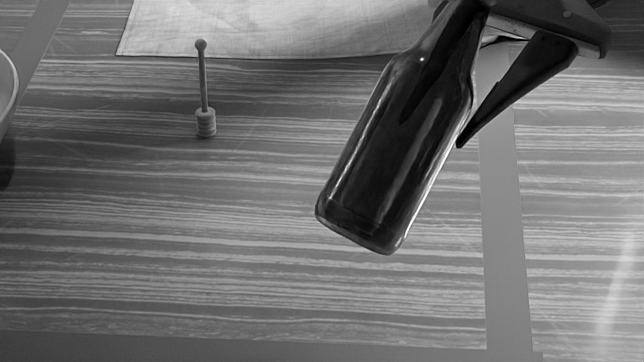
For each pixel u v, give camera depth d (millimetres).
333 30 1429
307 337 1009
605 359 986
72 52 1394
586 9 866
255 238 1116
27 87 1333
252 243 1110
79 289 1061
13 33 1432
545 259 1088
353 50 1390
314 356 991
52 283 1067
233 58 1379
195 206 1156
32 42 1414
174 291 1058
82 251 1103
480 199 1161
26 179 1194
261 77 1346
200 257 1095
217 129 1263
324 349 997
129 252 1101
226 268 1082
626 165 1205
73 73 1357
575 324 1019
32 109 1297
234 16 1458
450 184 1181
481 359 986
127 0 1497
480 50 1390
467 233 1120
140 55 1385
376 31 1426
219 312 1035
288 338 1009
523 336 1008
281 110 1291
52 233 1125
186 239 1116
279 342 1004
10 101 1180
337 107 1295
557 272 1074
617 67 1357
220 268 1082
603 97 1307
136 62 1375
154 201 1163
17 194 1174
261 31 1428
